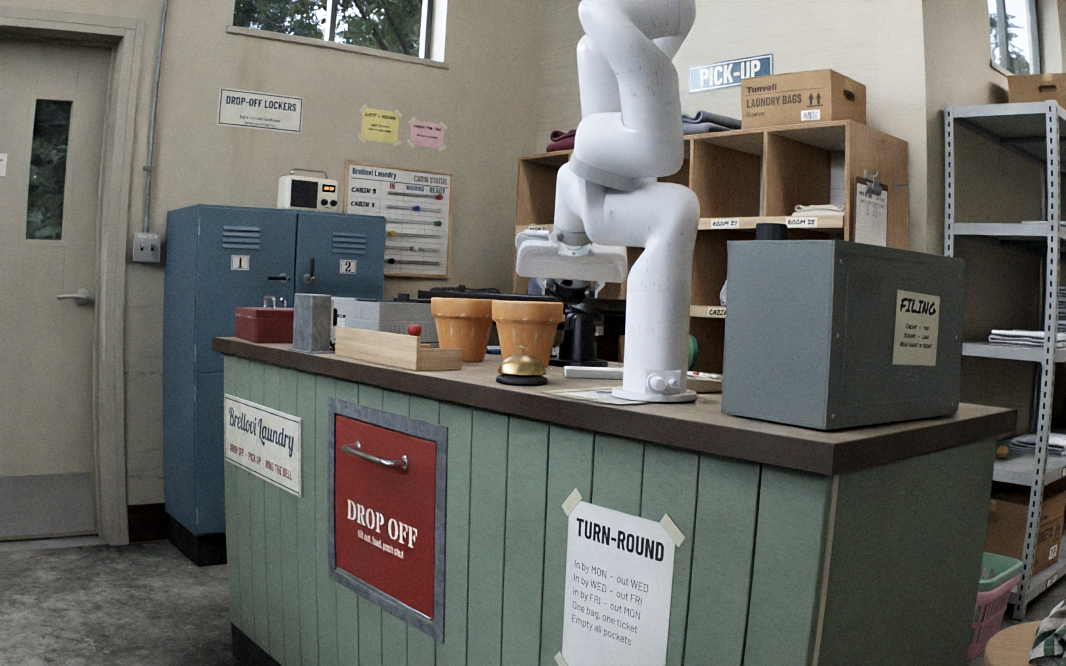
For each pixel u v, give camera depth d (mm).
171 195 3505
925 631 1243
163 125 3451
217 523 3277
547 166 4212
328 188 3721
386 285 4203
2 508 3239
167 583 3052
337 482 1906
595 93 1364
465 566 1554
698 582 1156
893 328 1123
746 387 1159
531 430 1414
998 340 3051
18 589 2761
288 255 3402
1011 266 3646
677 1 1233
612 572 1277
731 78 3713
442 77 4306
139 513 3494
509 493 1457
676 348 1324
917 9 3019
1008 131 3319
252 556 2305
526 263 1645
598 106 1375
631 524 1248
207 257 3190
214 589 3049
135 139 3379
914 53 3046
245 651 2401
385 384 1694
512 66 4570
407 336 1690
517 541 1443
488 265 4569
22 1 2989
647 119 1242
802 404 1082
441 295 3103
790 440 1016
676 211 1299
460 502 1562
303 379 2030
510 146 4602
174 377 3396
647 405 1283
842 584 1056
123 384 3420
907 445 1090
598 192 1335
